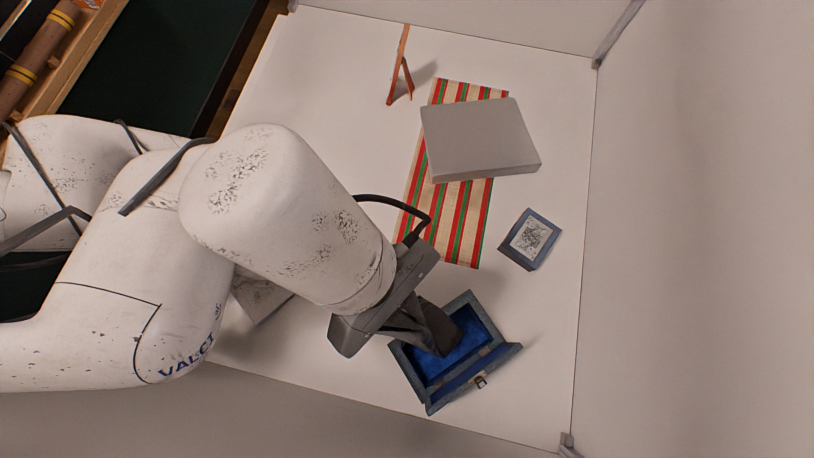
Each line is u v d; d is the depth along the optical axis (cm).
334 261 17.7
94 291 13.5
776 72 36.3
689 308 40.6
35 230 15.1
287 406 49.2
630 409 46.6
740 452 31.2
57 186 32.0
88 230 15.6
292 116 80.3
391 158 76.9
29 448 25.3
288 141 14.6
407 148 77.7
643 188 55.0
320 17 89.9
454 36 88.0
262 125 15.6
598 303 60.5
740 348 33.4
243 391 51.1
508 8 78.7
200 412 39.5
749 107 38.6
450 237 70.9
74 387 14.2
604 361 54.9
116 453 27.4
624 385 48.9
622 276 55.2
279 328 65.4
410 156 77.1
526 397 61.8
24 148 31.5
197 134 166.6
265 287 65.1
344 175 75.6
